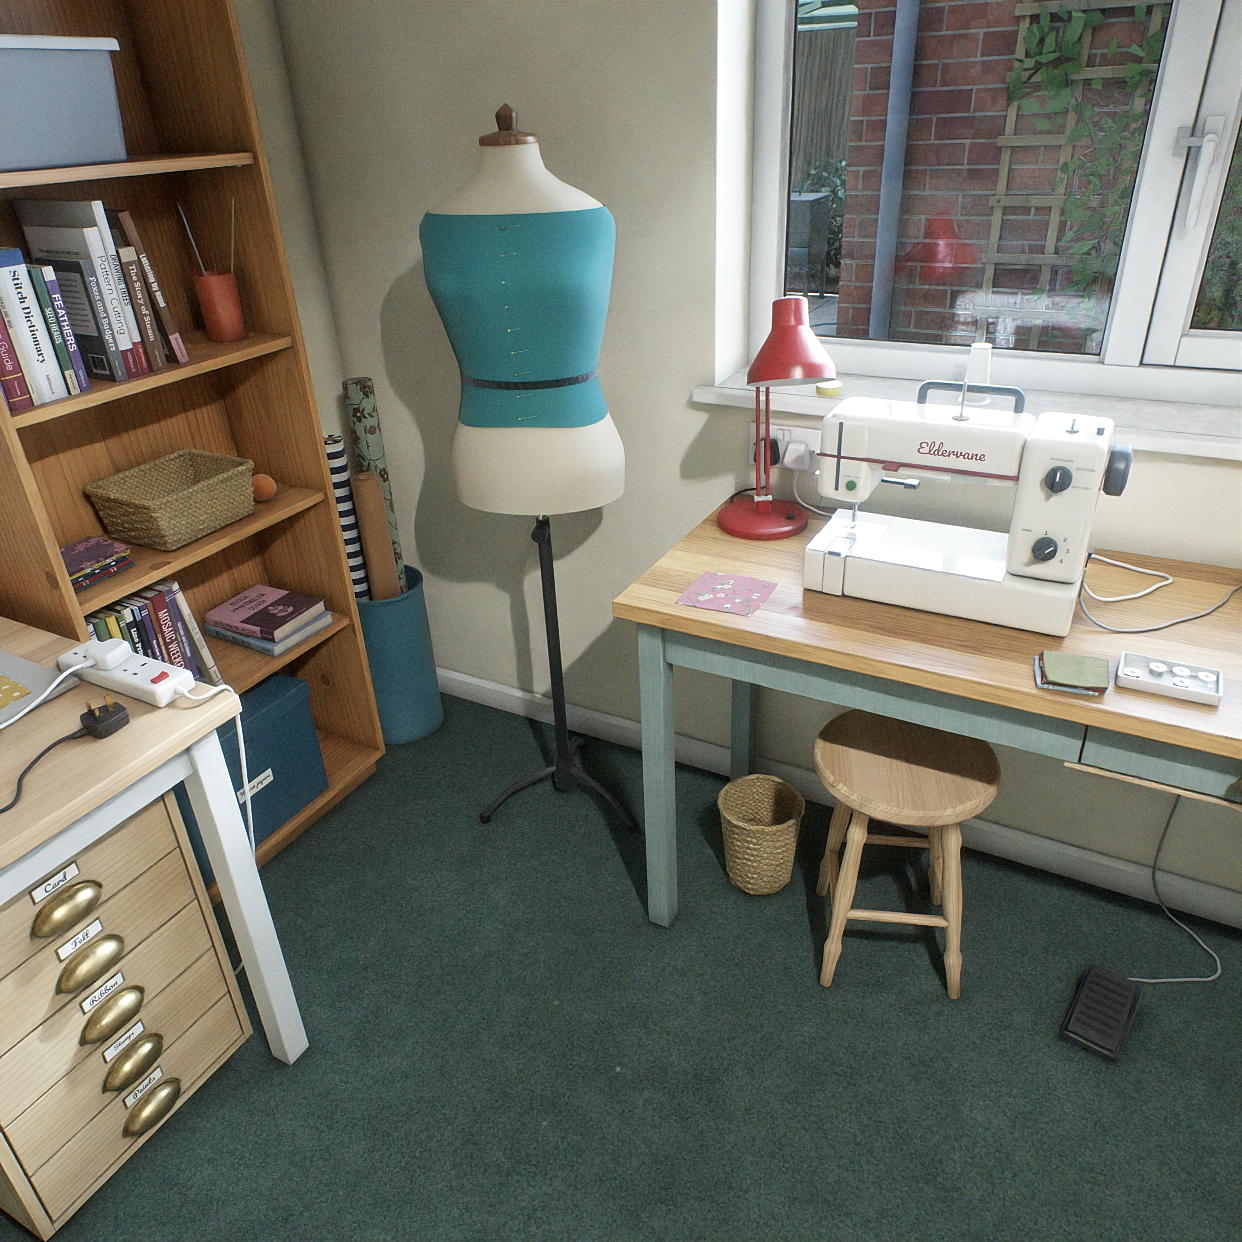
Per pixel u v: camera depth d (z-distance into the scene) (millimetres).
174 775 1341
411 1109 1590
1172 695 1254
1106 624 1429
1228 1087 1568
